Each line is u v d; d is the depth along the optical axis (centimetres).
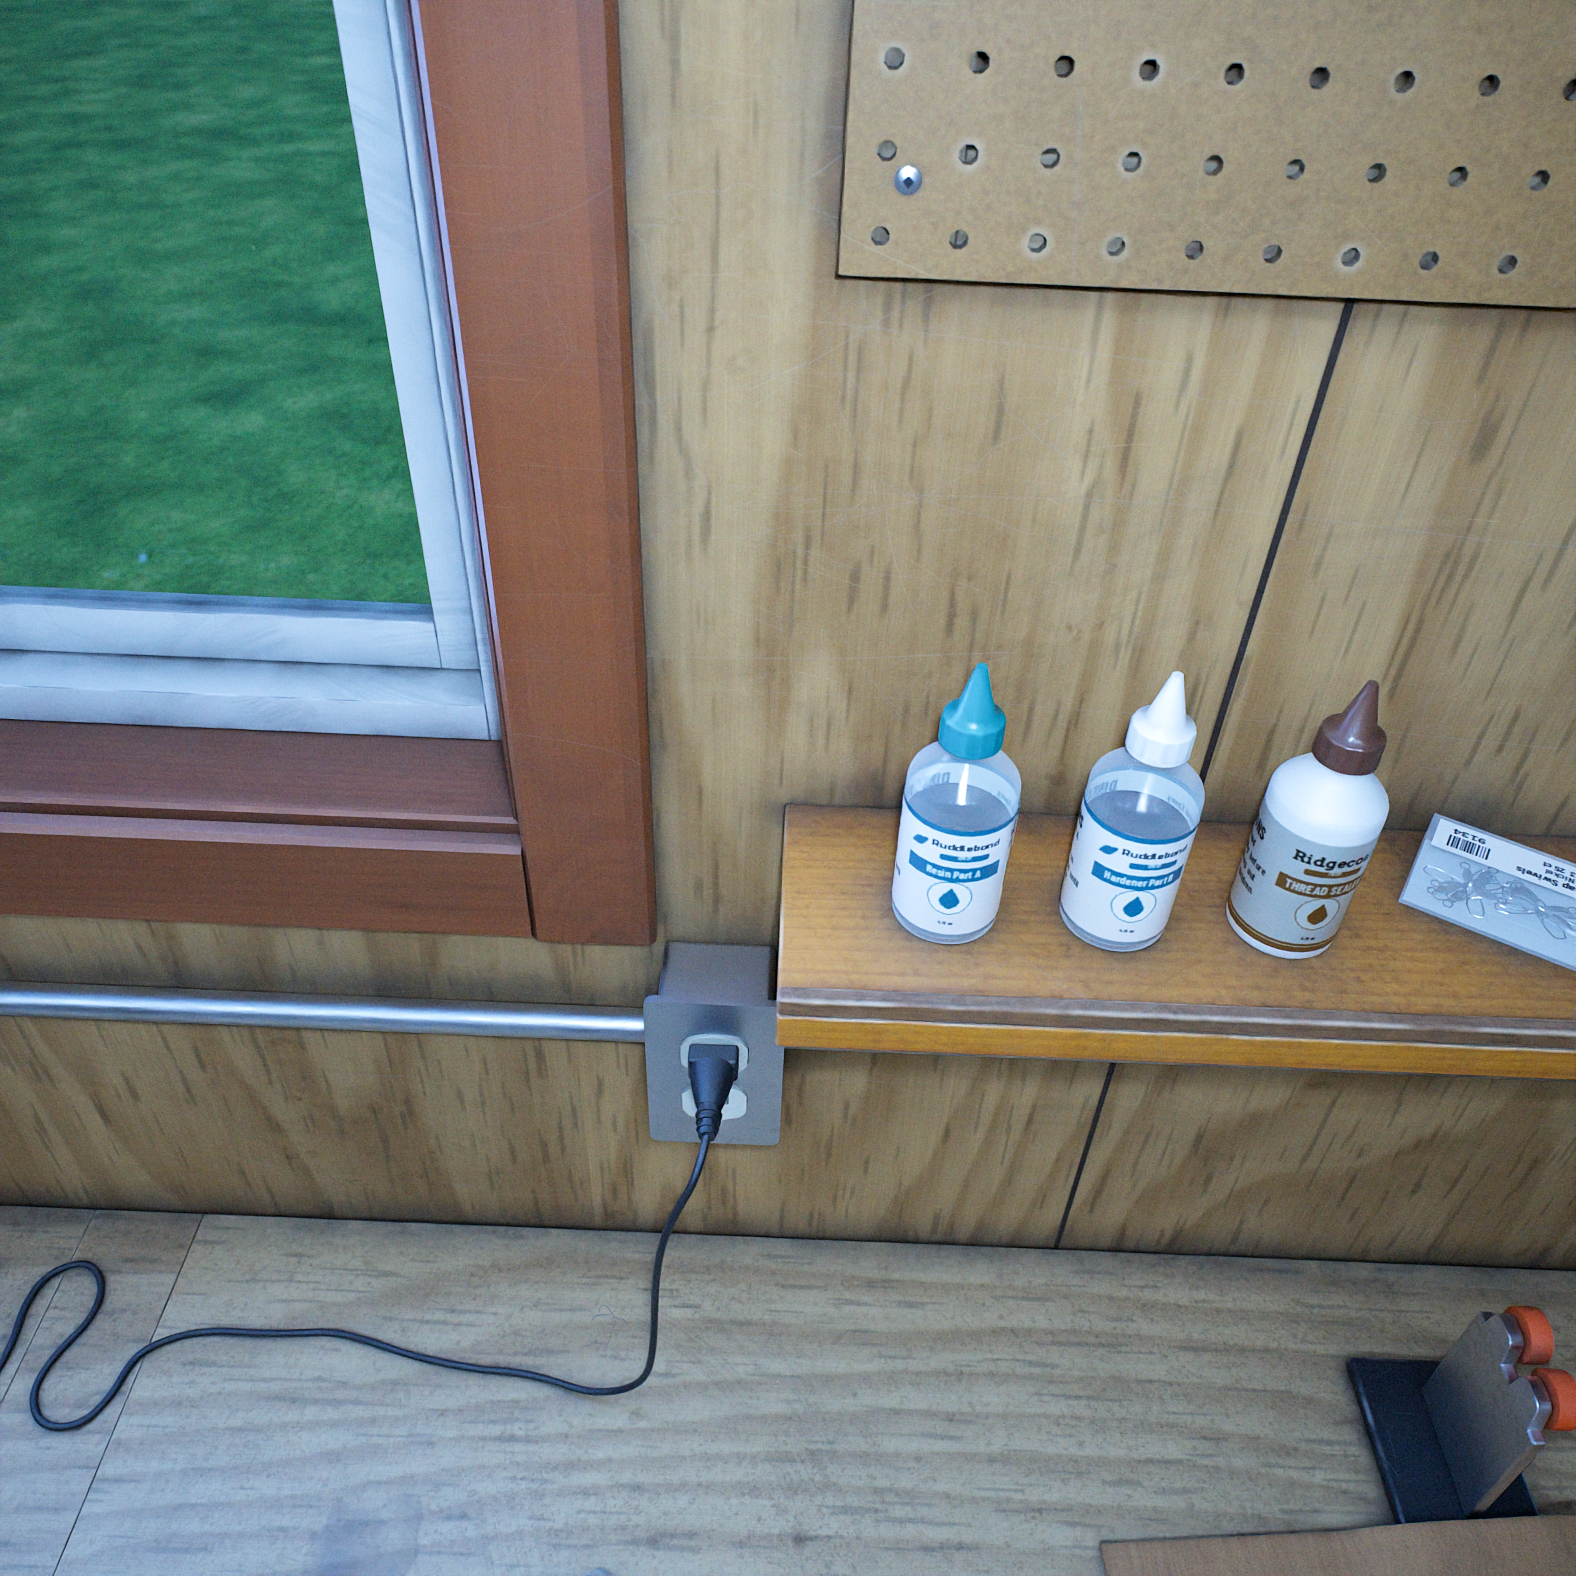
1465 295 42.5
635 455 48.7
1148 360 46.8
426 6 39.0
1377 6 37.4
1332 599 53.0
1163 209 41.0
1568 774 58.5
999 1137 77.1
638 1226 84.3
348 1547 69.2
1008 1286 82.0
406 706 65.1
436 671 67.1
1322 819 49.3
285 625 65.5
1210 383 47.3
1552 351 46.2
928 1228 83.6
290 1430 73.7
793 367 47.3
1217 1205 81.1
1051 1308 81.0
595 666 54.3
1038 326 46.1
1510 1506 71.7
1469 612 53.2
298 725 66.1
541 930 64.6
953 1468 73.4
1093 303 45.5
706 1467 72.9
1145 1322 80.5
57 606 65.2
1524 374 46.8
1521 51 38.0
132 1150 80.2
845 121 42.0
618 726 56.3
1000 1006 50.1
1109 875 51.4
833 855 57.8
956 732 48.2
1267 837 51.5
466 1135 78.3
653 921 64.3
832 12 40.0
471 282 44.2
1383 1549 69.8
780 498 50.7
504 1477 72.2
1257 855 52.3
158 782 63.0
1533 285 42.3
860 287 45.4
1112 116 39.4
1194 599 53.1
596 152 41.5
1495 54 38.1
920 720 57.4
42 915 64.8
